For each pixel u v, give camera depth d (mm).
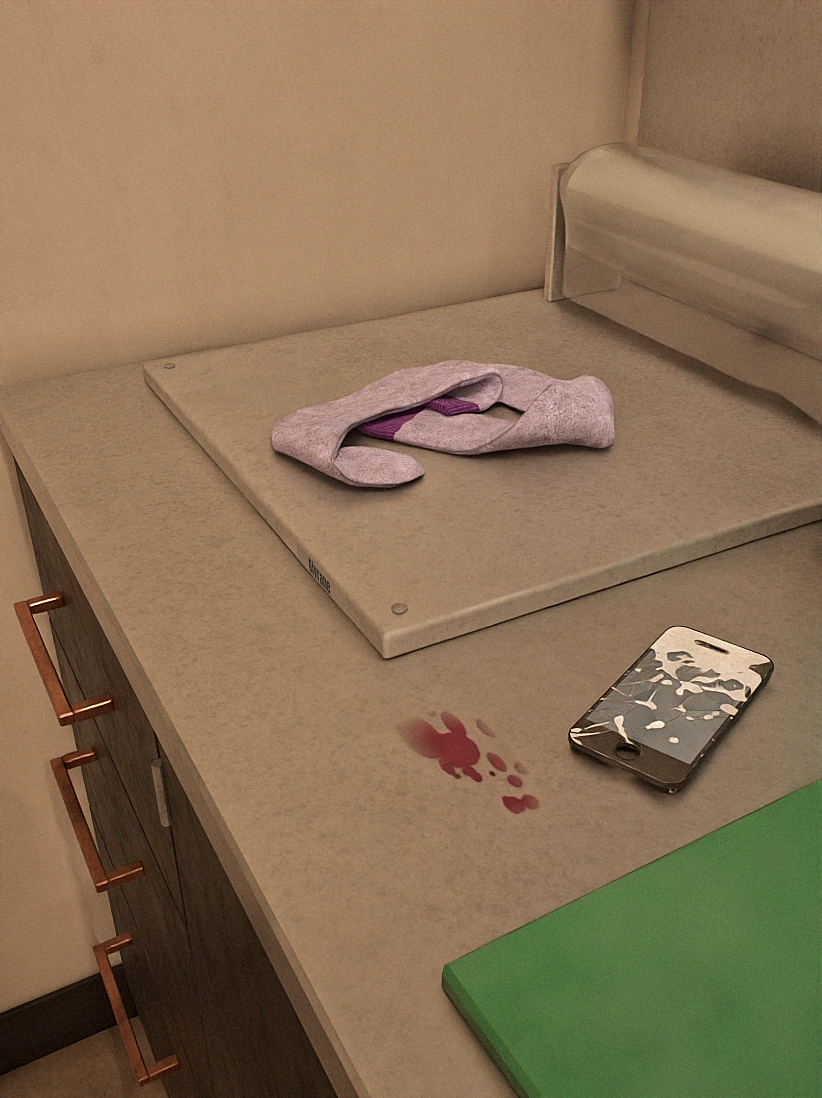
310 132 1040
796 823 495
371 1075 406
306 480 779
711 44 1057
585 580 671
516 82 1117
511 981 425
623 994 419
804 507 741
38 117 925
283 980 473
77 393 968
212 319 1077
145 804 793
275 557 724
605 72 1161
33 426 908
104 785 1023
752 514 729
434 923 465
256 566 714
